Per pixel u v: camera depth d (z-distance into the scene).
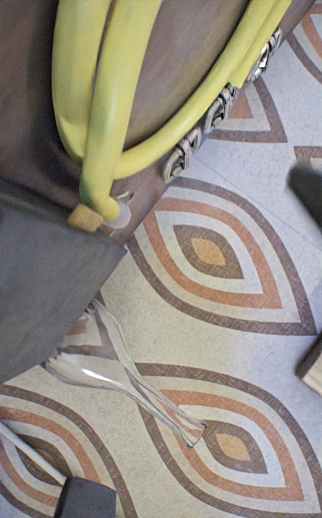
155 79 0.189
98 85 0.120
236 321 0.365
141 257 0.377
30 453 0.367
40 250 0.118
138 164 0.213
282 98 0.374
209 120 0.301
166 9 0.152
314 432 0.351
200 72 0.236
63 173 0.175
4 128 0.120
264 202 0.370
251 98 0.377
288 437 0.353
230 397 0.361
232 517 0.353
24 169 0.145
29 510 0.372
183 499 0.359
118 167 0.191
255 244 0.368
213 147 0.378
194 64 0.219
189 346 0.368
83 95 0.121
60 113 0.127
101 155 0.137
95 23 0.101
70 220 0.148
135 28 0.109
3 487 0.376
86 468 0.369
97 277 0.208
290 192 0.052
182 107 0.247
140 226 0.379
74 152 0.149
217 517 0.354
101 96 0.121
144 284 0.375
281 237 0.366
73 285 0.177
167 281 0.374
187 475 0.360
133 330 0.374
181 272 0.373
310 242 0.363
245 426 0.358
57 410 0.376
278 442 0.354
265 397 0.358
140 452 0.365
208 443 0.360
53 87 0.120
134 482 0.364
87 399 0.374
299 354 0.357
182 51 0.193
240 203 0.372
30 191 0.160
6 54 0.100
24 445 0.369
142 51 0.115
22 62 0.107
